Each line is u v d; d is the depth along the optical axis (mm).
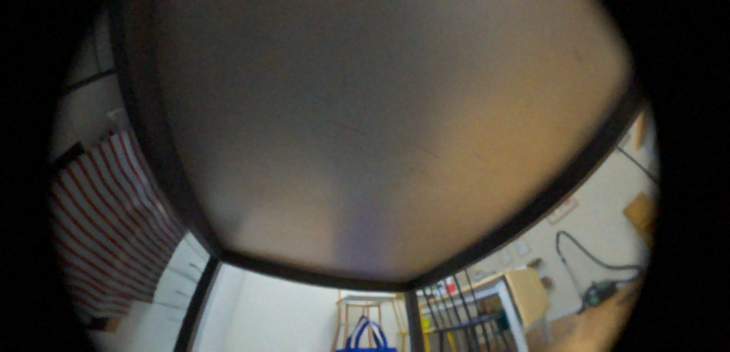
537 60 119
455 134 206
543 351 506
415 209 318
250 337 1003
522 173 248
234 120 195
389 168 250
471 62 142
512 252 2070
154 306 300
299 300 1428
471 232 393
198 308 341
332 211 324
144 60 99
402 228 366
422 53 143
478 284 1020
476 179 262
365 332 1400
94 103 91
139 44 81
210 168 252
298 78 164
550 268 1387
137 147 189
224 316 865
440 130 204
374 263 516
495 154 224
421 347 489
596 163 161
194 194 303
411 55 146
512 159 228
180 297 464
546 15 79
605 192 875
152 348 230
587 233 1026
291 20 122
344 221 347
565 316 877
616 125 111
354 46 143
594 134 161
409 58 148
